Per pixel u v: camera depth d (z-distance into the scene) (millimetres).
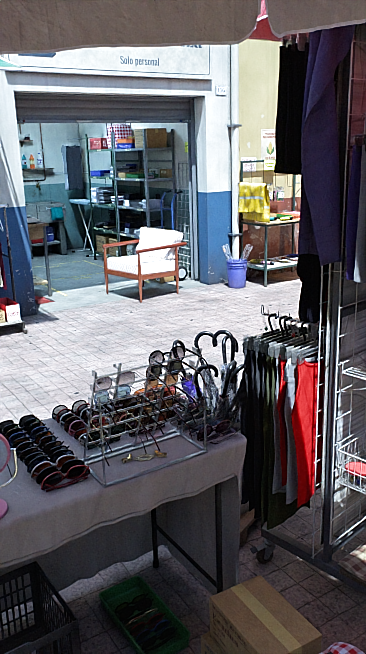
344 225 1965
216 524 2047
